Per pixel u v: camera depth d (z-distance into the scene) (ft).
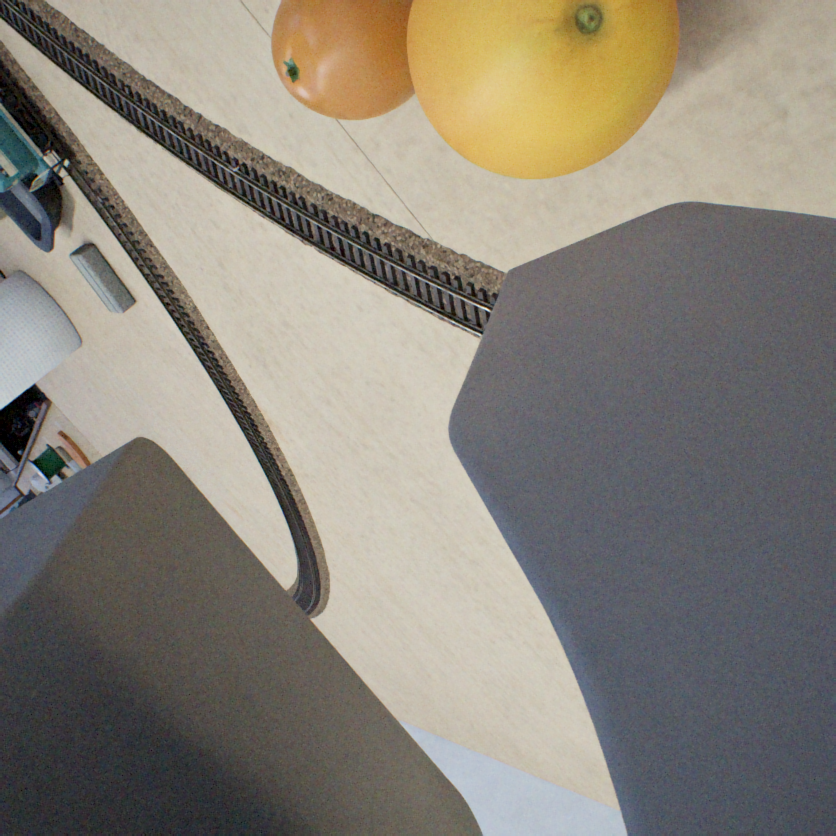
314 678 0.258
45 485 6.085
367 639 3.161
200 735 0.184
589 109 0.649
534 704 2.338
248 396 2.214
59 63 1.606
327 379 1.814
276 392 2.074
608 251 0.173
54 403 4.392
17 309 2.896
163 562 0.209
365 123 1.152
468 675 2.582
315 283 1.560
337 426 1.953
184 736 0.180
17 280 2.950
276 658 0.241
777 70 0.723
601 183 0.942
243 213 1.567
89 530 0.186
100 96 1.581
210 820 0.179
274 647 0.243
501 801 2.859
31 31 1.610
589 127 0.663
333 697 0.264
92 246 2.250
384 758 0.277
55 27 1.542
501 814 2.804
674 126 0.830
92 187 1.921
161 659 0.185
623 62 0.635
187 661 0.195
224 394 2.278
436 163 1.108
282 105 1.254
